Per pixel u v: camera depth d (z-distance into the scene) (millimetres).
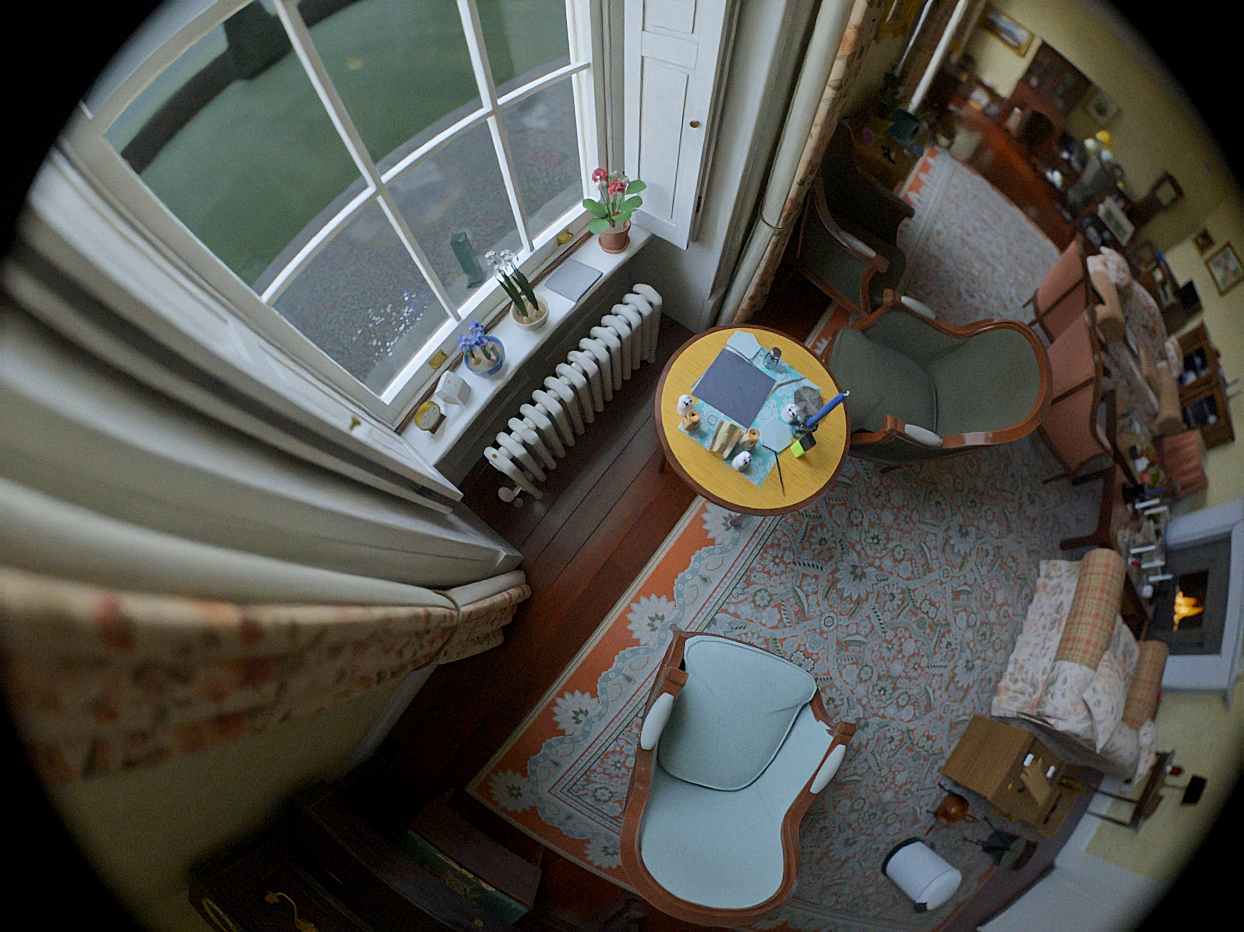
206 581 237
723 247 1358
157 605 166
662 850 771
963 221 2335
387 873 738
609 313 1980
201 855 348
